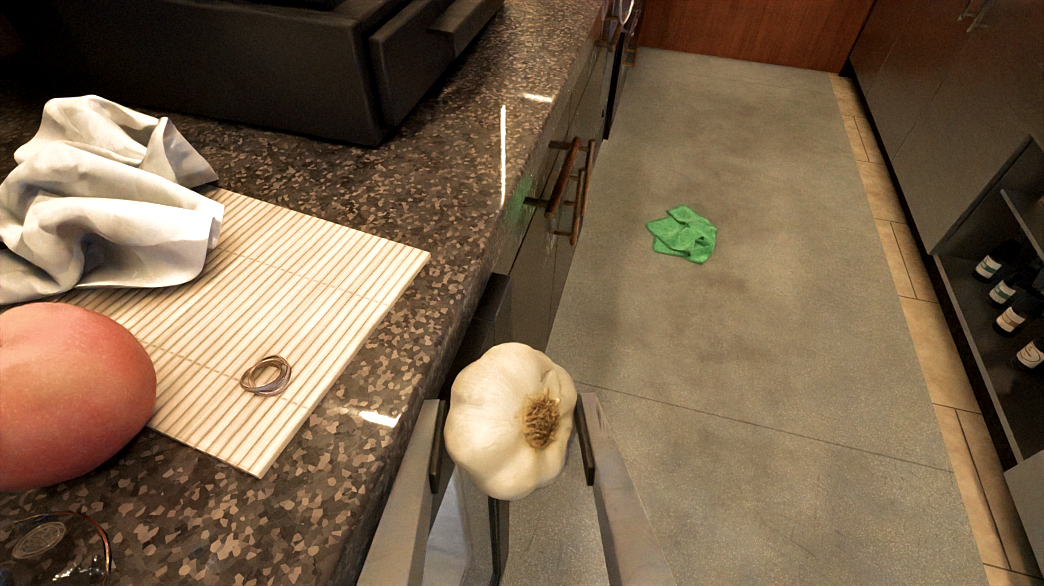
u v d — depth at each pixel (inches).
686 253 67.43
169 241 12.03
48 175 11.67
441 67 19.67
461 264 13.88
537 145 18.46
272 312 12.33
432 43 18.45
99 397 8.56
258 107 17.23
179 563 8.74
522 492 6.22
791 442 49.86
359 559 9.83
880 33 90.45
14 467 7.99
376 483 9.90
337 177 16.38
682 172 80.67
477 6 19.33
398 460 10.84
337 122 16.82
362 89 15.70
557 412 6.53
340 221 14.93
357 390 11.14
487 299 15.61
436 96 20.24
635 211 73.58
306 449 10.19
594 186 77.38
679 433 50.12
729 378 54.67
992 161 55.10
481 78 21.42
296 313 12.33
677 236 68.66
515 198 16.71
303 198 15.60
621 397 52.66
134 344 9.54
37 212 11.19
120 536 9.00
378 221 14.98
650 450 48.82
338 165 16.83
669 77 103.46
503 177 16.68
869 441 50.21
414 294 13.09
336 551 8.96
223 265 13.34
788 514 45.16
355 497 9.58
